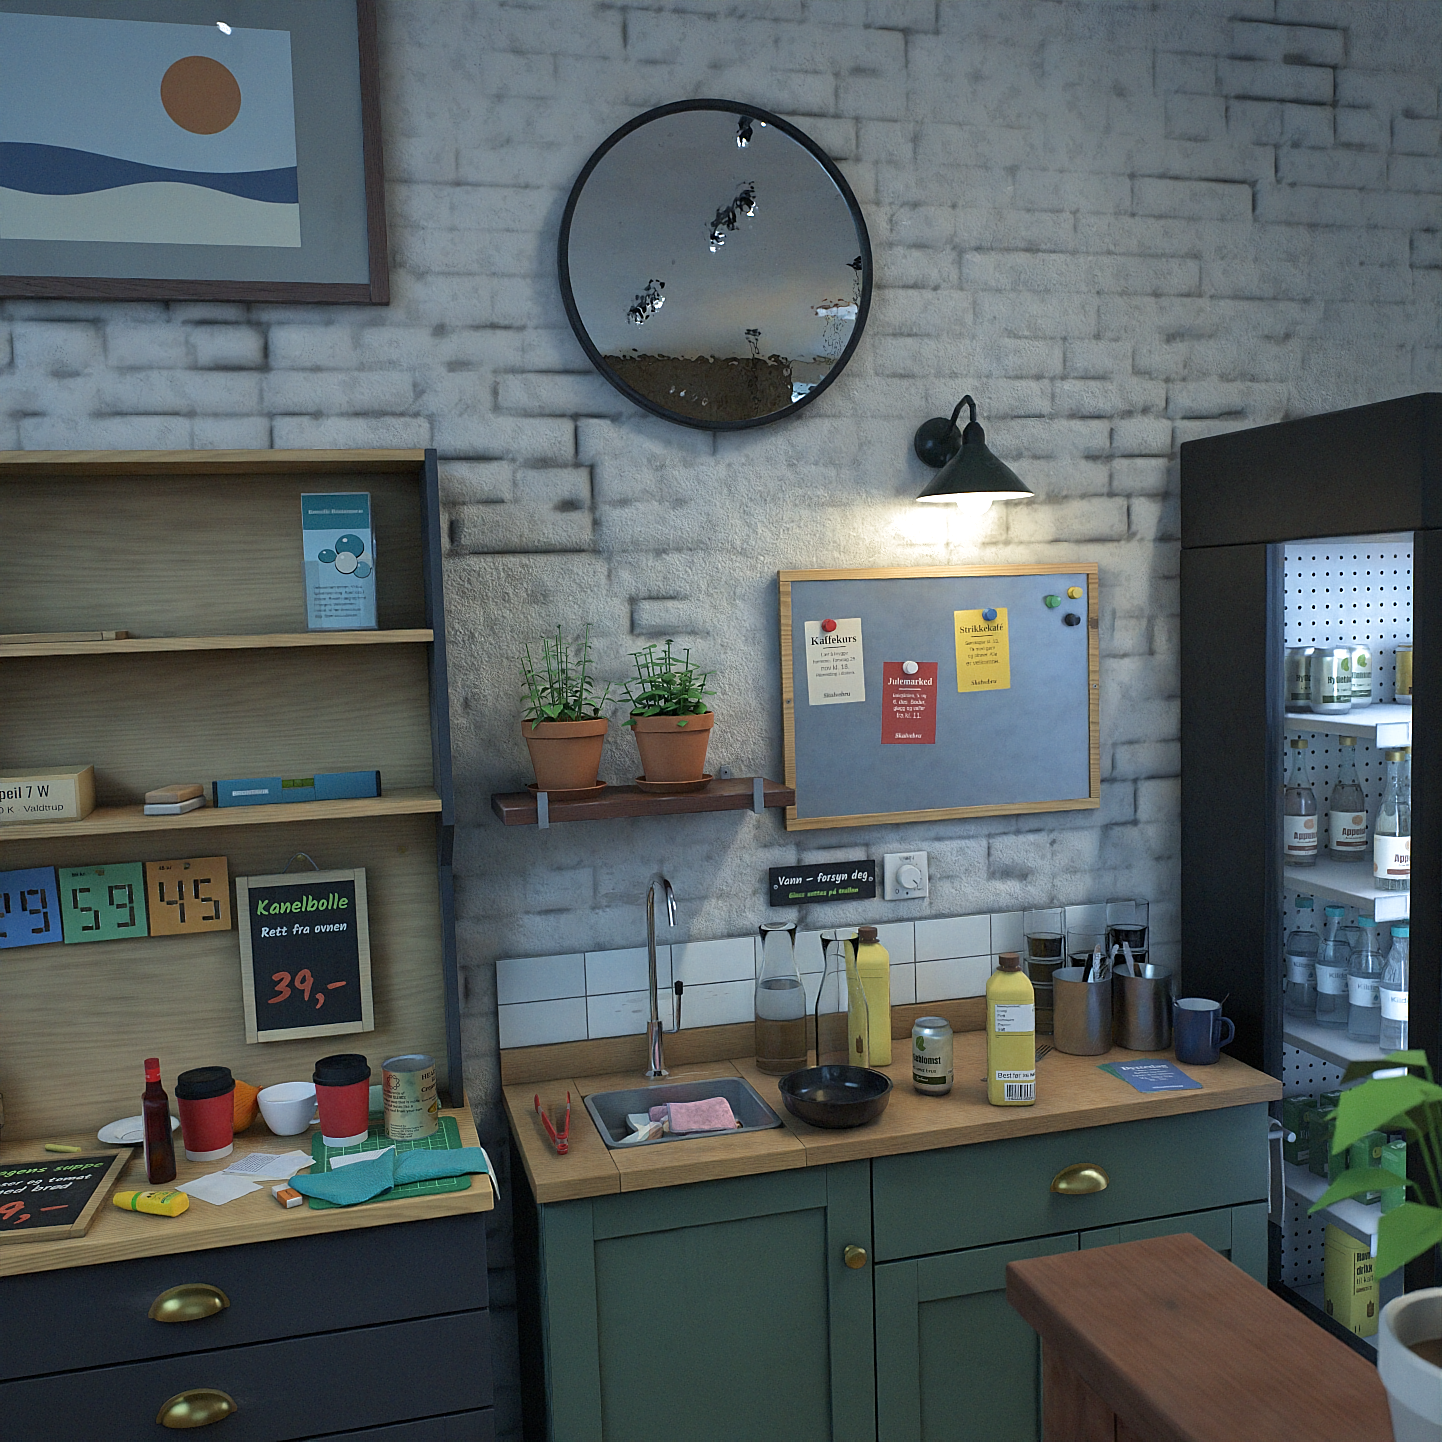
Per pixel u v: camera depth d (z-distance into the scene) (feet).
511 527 7.742
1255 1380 2.657
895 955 8.496
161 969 7.392
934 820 8.538
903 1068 7.985
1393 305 9.125
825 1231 7.032
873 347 8.230
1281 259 8.895
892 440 8.301
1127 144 8.537
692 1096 7.831
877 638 8.301
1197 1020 7.838
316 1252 6.359
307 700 7.483
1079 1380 2.997
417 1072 7.078
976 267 8.348
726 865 8.229
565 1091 7.780
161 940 7.381
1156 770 8.927
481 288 7.615
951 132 8.235
